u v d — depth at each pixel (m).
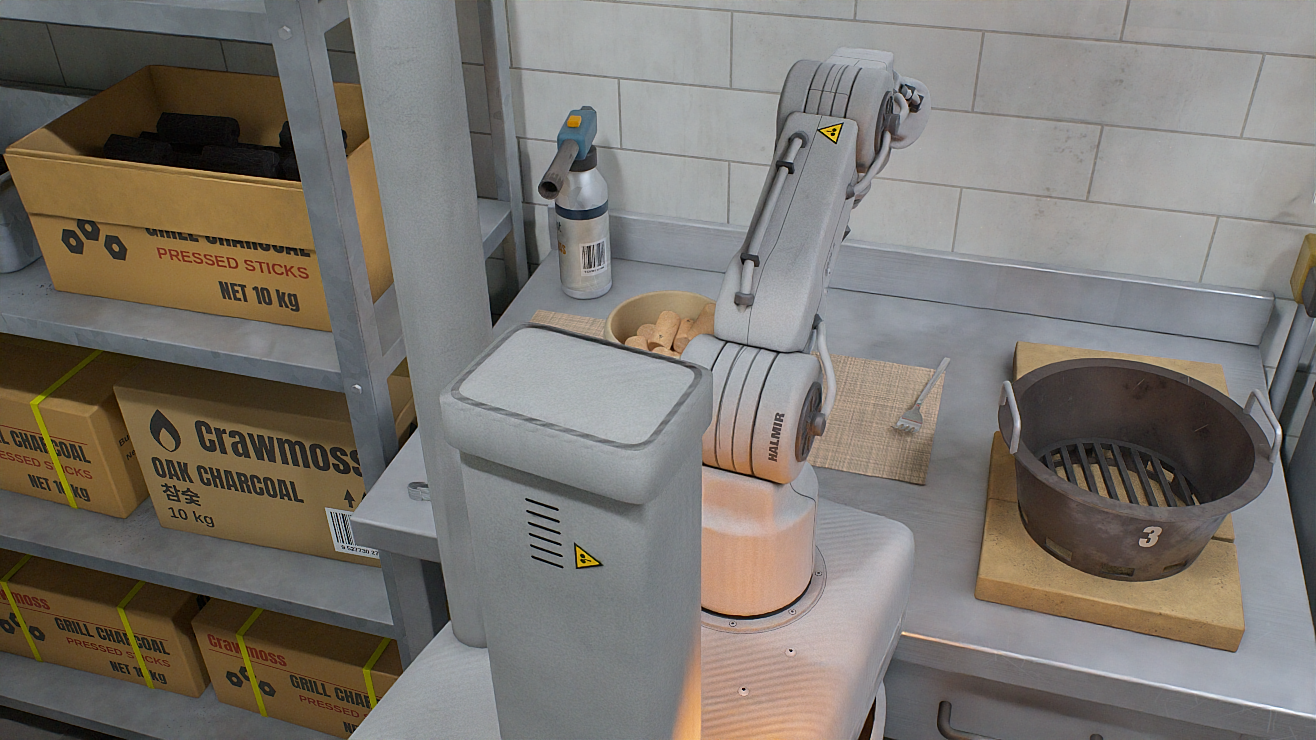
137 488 1.726
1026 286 1.501
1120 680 1.044
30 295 1.457
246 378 1.564
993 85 1.410
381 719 0.771
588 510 0.531
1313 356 1.480
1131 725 1.100
